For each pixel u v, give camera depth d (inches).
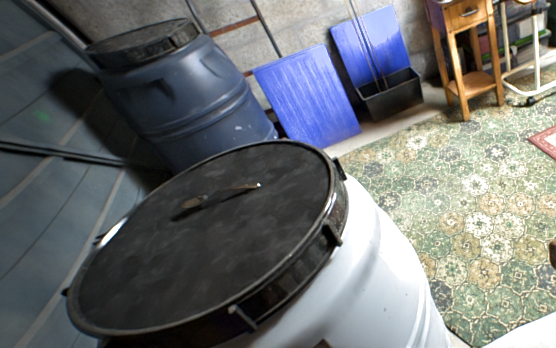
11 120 62.32
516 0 79.04
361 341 25.65
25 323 50.28
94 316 22.65
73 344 53.31
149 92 69.71
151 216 28.84
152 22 87.43
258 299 21.56
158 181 87.87
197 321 20.53
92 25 85.19
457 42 115.82
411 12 106.13
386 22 103.34
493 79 93.90
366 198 30.18
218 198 28.49
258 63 99.39
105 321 22.15
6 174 57.04
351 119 101.72
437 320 38.11
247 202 27.26
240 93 79.06
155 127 72.00
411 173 86.33
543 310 56.07
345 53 103.40
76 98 75.88
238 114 78.34
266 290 21.63
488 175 79.75
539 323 55.12
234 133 78.22
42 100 68.90
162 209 29.18
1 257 51.52
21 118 63.74
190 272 23.39
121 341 21.08
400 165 89.49
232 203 27.61
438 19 84.40
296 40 99.58
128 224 28.76
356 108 115.64
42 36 78.27
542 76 103.00
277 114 95.21
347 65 104.97
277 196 26.95
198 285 22.43
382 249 30.25
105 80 69.53
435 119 100.37
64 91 74.29
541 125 87.75
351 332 25.03
